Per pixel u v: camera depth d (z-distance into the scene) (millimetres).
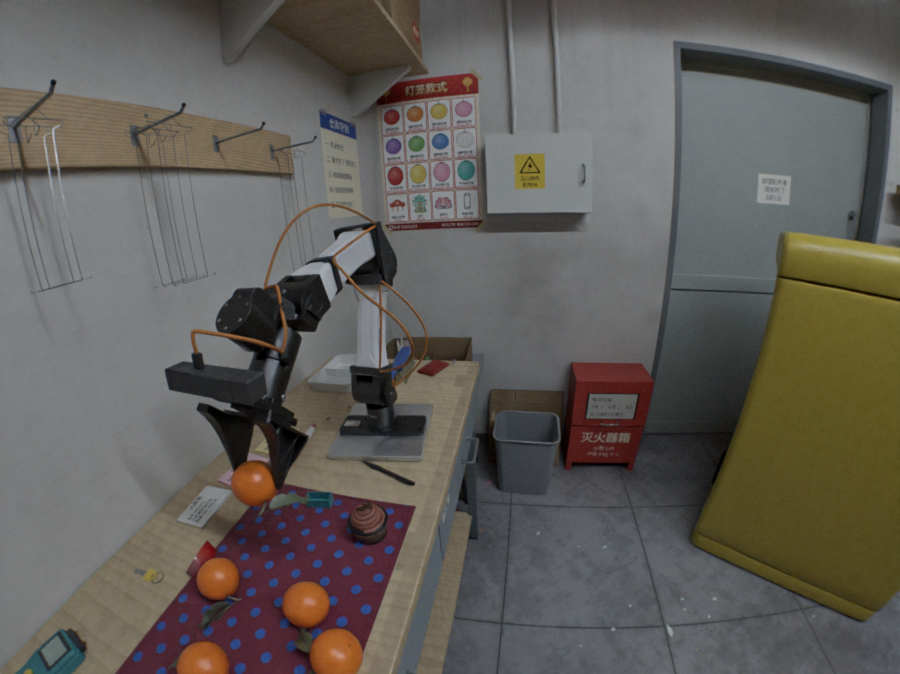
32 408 326
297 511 559
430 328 1832
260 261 856
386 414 744
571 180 1351
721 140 1332
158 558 430
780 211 1380
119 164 431
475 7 1210
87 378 418
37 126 266
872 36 821
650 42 1138
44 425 342
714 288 1592
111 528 429
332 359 1120
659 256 1485
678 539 1264
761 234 1446
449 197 1564
